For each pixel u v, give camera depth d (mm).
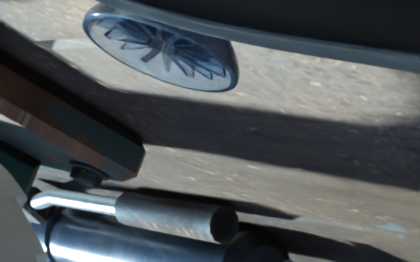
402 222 379
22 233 112
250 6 114
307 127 303
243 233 516
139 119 377
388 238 420
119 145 394
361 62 112
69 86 372
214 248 517
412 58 104
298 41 111
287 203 428
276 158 358
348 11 109
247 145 356
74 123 377
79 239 634
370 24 108
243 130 337
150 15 122
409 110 251
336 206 396
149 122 375
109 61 315
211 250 518
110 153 391
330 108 275
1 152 420
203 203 490
